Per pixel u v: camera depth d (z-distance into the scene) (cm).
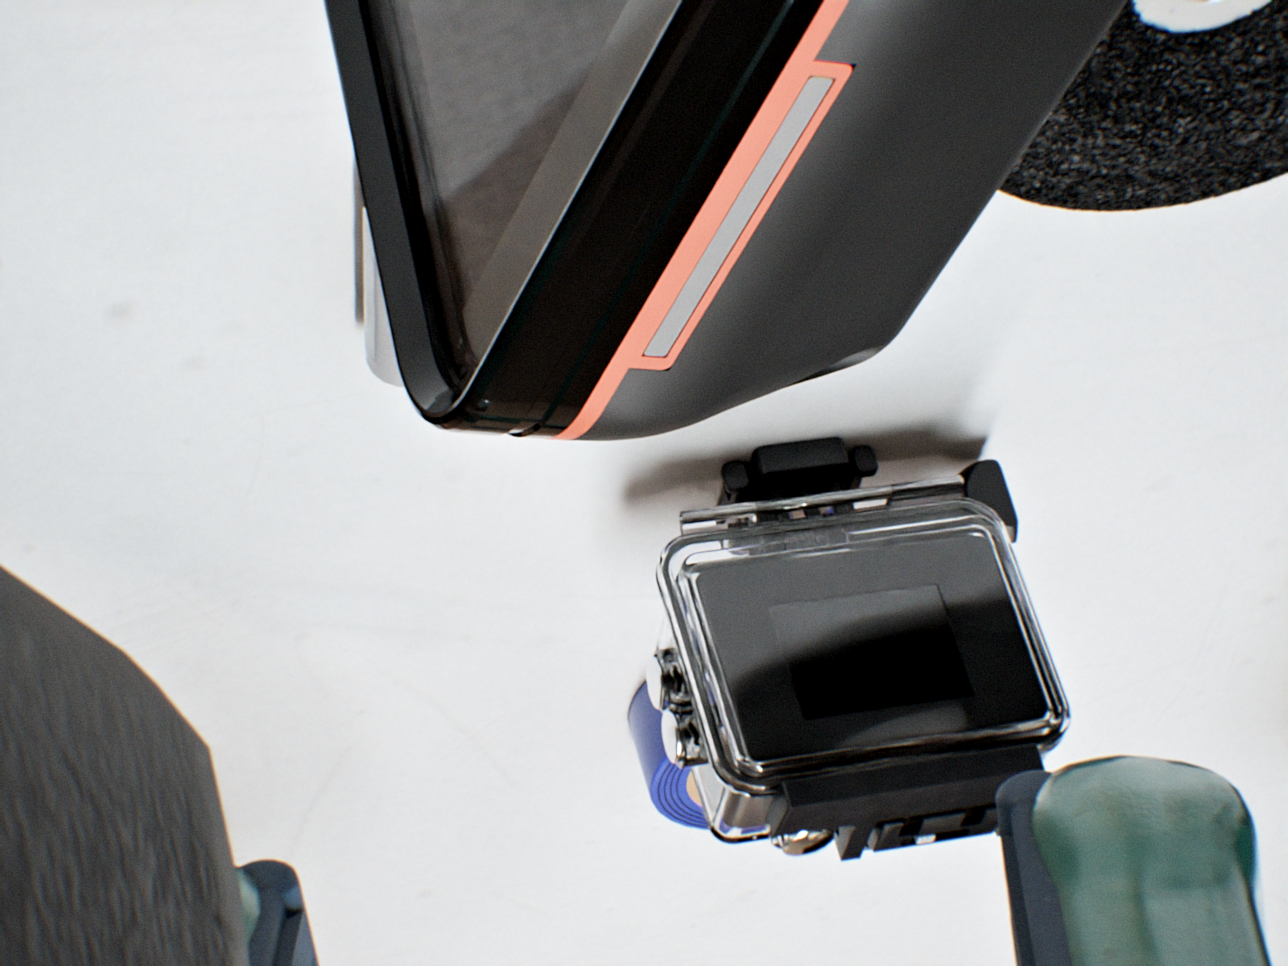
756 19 35.6
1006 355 68.7
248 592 68.9
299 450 65.3
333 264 60.9
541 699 75.3
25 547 65.7
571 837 81.0
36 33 54.2
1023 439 71.5
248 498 66.2
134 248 59.1
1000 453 71.7
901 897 88.2
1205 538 76.8
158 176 57.8
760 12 35.6
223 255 59.9
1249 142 62.3
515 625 72.5
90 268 59.3
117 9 54.2
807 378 43.6
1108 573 77.0
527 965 86.0
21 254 58.5
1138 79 60.9
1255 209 66.7
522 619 72.4
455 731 75.5
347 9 45.1
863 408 69.0
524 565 70.6
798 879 85.9
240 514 66.6
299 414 64.3
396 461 66.4
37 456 63.4
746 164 37.5
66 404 62.3
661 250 38.4
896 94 37.2
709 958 88.3
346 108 44.3
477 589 70.9
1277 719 85.2
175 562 67.3
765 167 37.6
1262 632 81.2
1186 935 17.9
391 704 73.9
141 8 54.3
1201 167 62.7
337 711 73.6
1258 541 77.6
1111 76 60.6
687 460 68.9
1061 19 38.4
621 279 38.7
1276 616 80.8
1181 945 17.8
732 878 84.9
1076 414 71.2
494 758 76.9
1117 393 70.9
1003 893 89.6
